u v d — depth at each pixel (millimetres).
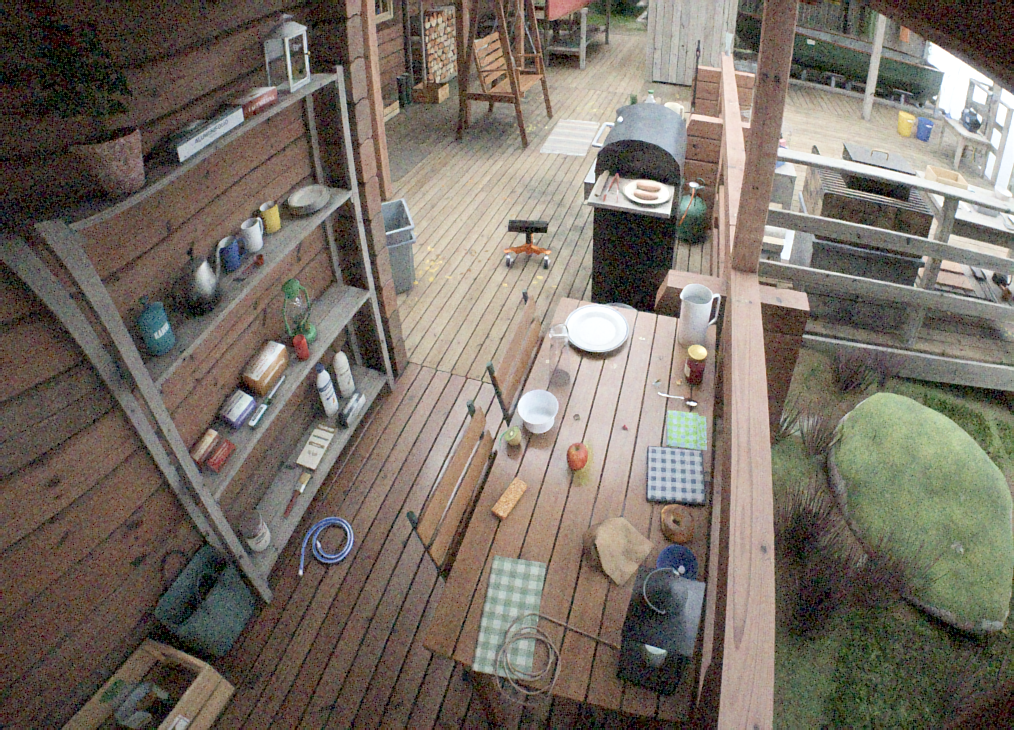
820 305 3282
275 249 1694
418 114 6194
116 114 1089
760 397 1471
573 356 1838
